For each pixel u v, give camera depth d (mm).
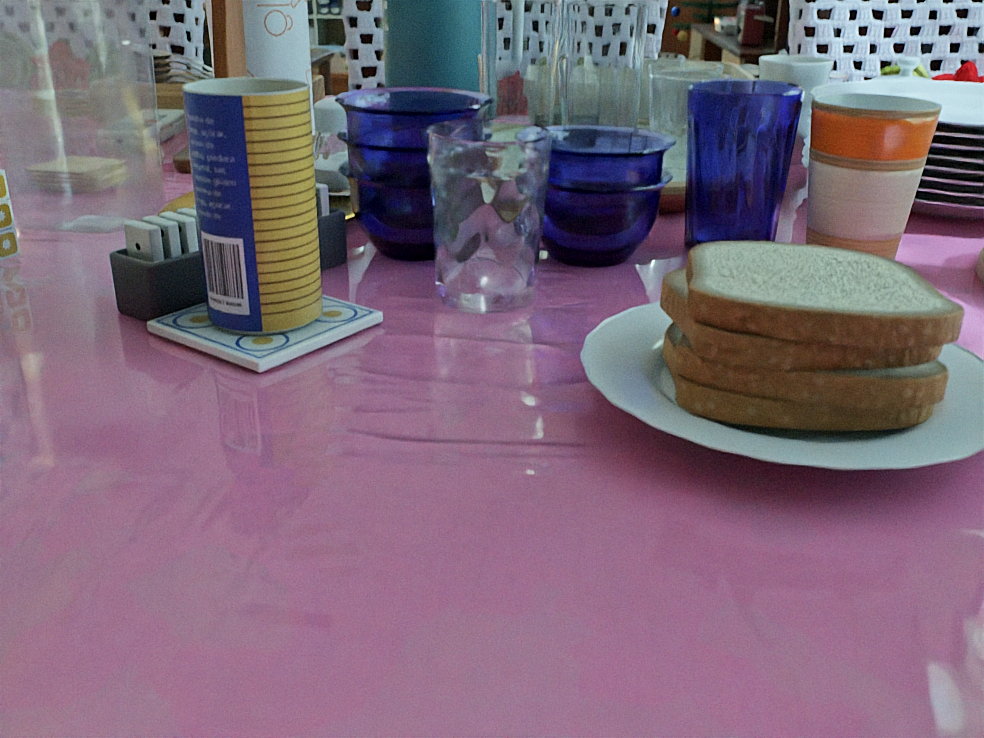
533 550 335
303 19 933
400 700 265
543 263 640
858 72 1234
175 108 1103
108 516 351
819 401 382
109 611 301
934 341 374
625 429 421
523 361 488
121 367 474
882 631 298
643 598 311
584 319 545
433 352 497
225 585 314
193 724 254
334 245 619
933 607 309
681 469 389
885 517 358
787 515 358
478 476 381
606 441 410
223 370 472
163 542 336
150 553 330
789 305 374
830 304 378
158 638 289
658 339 478
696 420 393
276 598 308
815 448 372
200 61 1332
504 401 445
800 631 297
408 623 298
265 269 479
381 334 519
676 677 277
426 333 522
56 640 287
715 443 369
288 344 484
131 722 254
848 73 1231
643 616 303
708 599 311
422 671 277
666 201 734
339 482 375
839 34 1241
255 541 337
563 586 316
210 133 453
